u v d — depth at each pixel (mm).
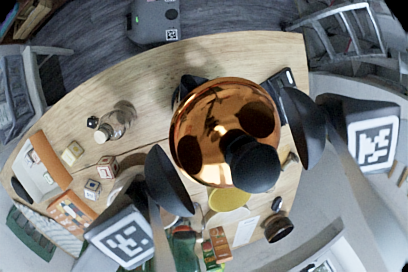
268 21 719
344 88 585
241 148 58
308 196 672
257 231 497
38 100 334
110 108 205
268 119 70
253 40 192
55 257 395
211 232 379
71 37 513
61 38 478
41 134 174
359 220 364
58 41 478
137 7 466
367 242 236
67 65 606
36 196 209
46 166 174
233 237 476
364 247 231
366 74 1039
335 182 651
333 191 609
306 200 656
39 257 263
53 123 183
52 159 196
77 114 192
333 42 805
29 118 310
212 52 195
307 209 606
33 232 305
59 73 608
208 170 77
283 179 367
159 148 74
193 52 191
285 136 296
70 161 194
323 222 495
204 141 69
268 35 189
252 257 507
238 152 58
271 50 203
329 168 765
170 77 203
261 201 392
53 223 306
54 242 380
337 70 970
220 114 65
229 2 631
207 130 67
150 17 517
